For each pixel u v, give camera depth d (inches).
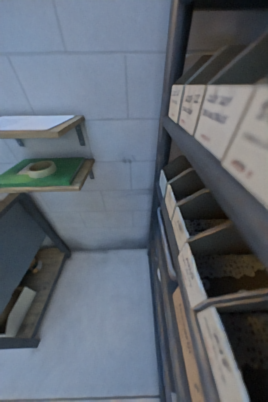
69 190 19.35
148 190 32.60
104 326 35.95
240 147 5.81
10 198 25.87
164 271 24.22
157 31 15.98
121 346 33.17
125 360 31.48
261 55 7.73
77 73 18.32
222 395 7.90
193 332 10.54
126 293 41.58
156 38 16.35
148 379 29.41
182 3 12.69
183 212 16.92
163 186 22.02
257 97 4.97
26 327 32.13
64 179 19.45
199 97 9.76
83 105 20.79
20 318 32.39
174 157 26.91
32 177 19.74
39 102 20.43
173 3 13.08
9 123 16.65
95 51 16.98
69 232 44.13
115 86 19.32
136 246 51.33
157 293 31.20
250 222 4.95
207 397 8.41
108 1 14.52
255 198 5.16
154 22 15.53
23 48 16.70
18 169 21.93
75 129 23.08
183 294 12.50
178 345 17.32
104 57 17.35
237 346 9.06
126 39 16.36
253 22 15.66
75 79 18.73
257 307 9.36
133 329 35.45
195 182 19.68
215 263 12.86
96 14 15.08
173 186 20.13
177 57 15.15
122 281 44.13
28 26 15.55
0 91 19.46
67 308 38.93
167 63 15.88
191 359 14.13
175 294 19.65
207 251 13.81
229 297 8.44
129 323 36.35
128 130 23.34
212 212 17.03
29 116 20.35
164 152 22.69
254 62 7.92
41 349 32.92
